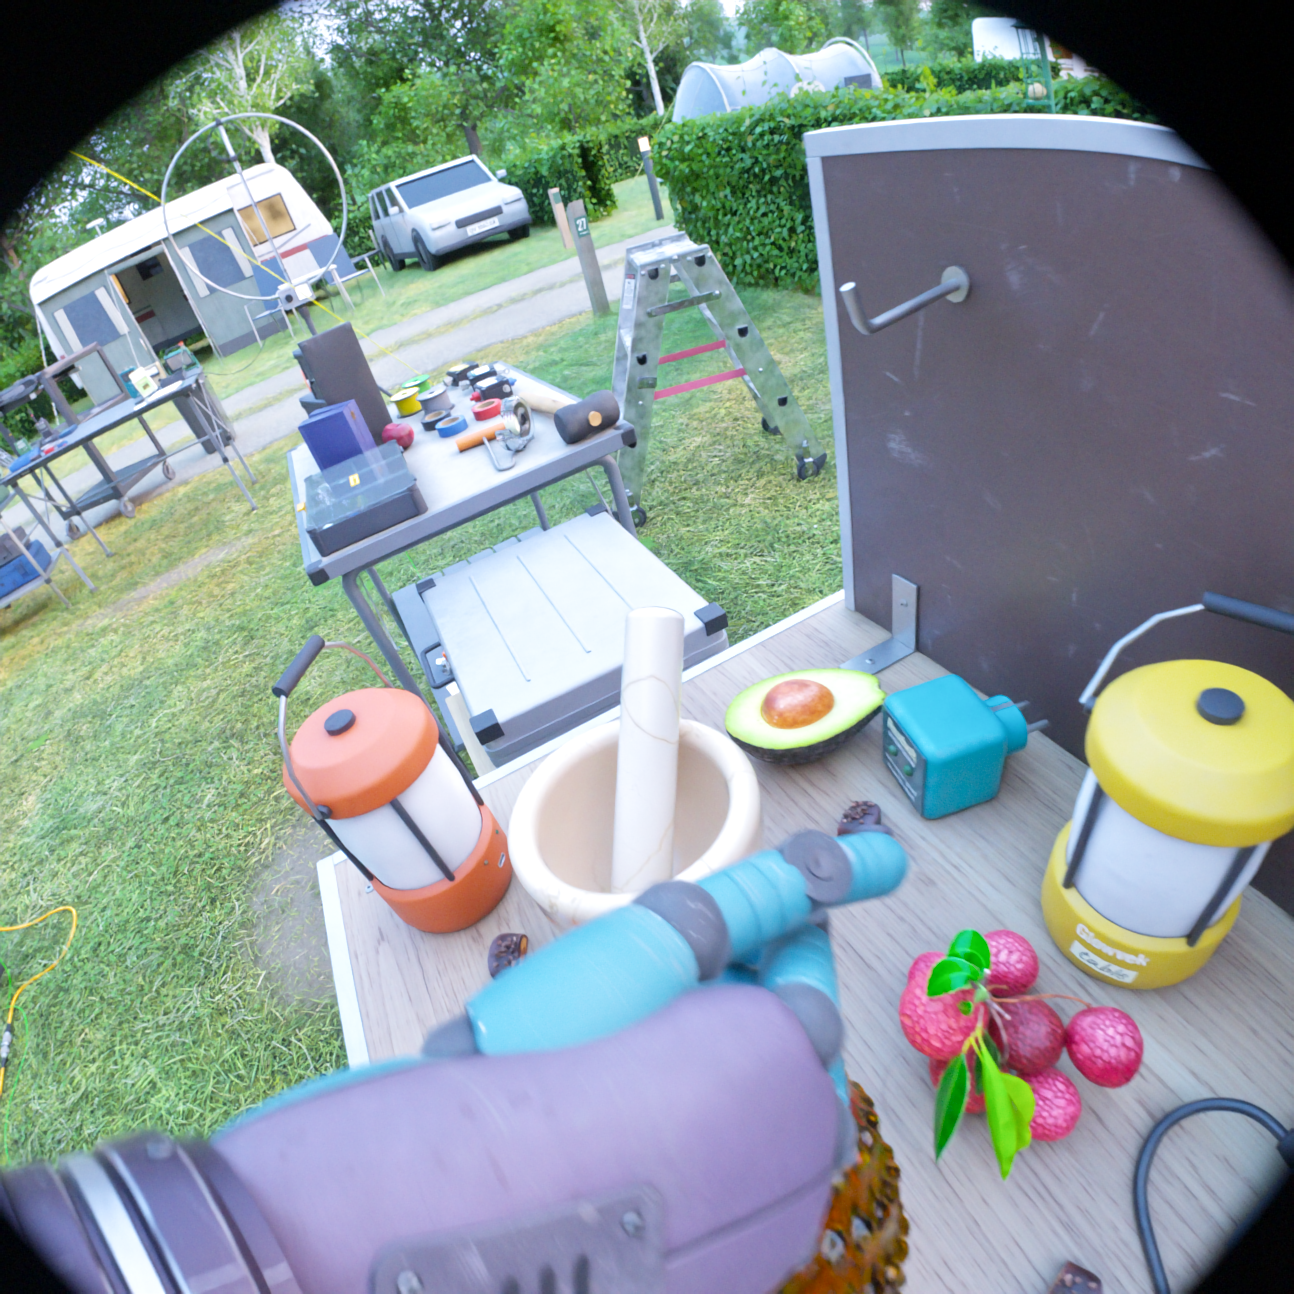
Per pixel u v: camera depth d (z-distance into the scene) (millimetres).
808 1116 109
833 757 464
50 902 1701
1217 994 296
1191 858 241
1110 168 225
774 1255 105
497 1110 91
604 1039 104
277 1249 70
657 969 115
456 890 410
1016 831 390
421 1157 84
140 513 4355
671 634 344
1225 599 255
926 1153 288
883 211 340
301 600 2624
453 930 434
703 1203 97
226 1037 1265
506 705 741
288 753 325
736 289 4394
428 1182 83
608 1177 91
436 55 19987
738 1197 100
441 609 929
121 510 4287
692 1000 114
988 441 360
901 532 467
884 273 363
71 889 1704
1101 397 287
